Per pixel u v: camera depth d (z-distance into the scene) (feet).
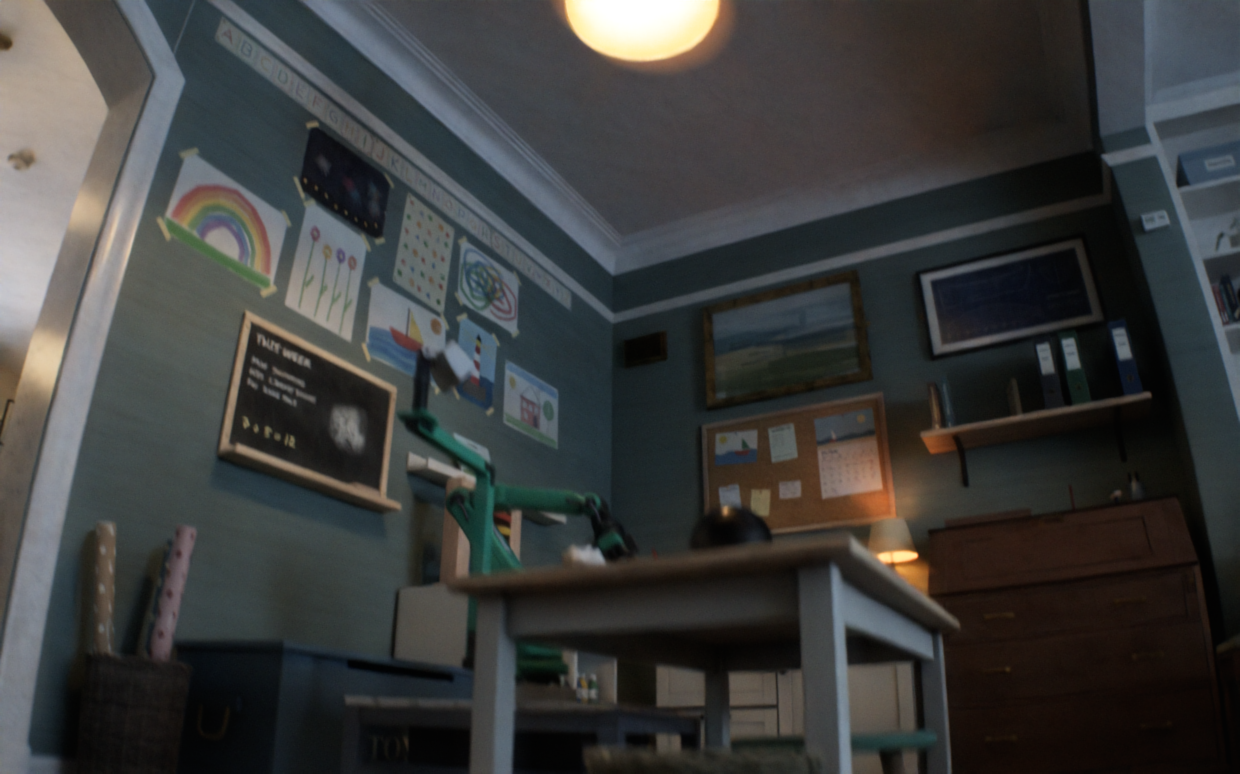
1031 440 10.729
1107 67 9.344
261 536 7.792
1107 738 7.779
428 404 10.345
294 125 9.125
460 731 5.334
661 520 13.292
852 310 12.754
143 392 6.955
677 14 7.618
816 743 3.015
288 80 9.129
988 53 10.496
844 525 11.663
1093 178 11.380
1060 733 8.052
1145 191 9.986
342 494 8.585
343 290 9.388
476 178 12.198
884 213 13.055
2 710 5.287
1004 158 12.151
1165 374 9.620
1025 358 11.130
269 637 7.623
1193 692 7.472
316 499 8.492
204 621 7.047
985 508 10.765
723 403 13.327
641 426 14.095
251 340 8.083
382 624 8.943
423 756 5.360
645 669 12.541
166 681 5.664
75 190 13.612
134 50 7.414
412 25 10.457
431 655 8.638
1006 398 11.097
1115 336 9.817
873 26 10.240
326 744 6.031
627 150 12.844
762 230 14.118
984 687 8.642
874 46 10.569
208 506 7.336
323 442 8.682
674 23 7.659
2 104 11.406
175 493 7.058
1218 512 8.386
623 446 14.145
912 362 12.005
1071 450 10.400
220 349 7.772
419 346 10.385
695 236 14.692
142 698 5.476
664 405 14.001
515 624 3.959
